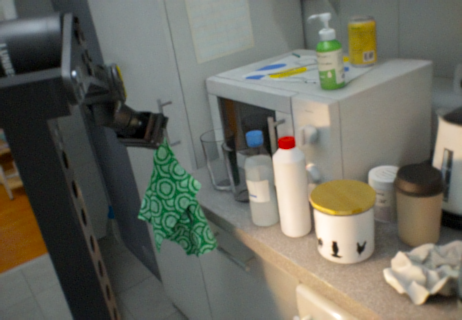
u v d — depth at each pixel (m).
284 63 1.242
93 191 2.693
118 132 0.885
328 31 0.915
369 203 0.797
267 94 1.030
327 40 0.919
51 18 0.384
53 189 0.350
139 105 1.518
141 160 1.700
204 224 1.023
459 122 0.832
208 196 1.169
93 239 0.397
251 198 0.983
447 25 1.090
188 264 1.680
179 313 2.080
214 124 1.283
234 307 1.301
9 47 0.372
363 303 0.744
